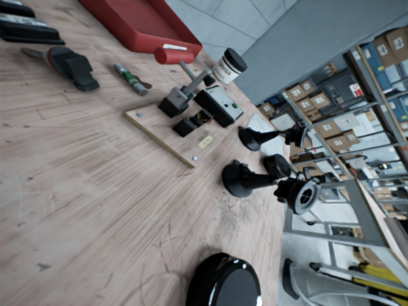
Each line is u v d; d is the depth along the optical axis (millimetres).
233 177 215
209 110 243
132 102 177
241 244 190
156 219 138
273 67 1379
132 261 114
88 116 139
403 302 1807
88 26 184
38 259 87
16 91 113
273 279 199
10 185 92
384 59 1201
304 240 1786
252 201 244
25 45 131
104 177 126
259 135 298
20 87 116
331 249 1607
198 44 316
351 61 1476
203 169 204
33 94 119
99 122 143
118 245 113
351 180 1243
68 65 118
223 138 270
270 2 805
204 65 354
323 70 2678
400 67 1987
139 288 110
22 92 116
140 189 140
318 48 1165
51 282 87
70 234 99
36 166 103
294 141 265
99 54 176
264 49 1305
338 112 1745
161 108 183
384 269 2323
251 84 1573
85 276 96
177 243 141
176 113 181
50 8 162
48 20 154
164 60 124
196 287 124
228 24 738
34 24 132
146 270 117
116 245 112
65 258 94
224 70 346
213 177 210
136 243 120
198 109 239
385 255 849
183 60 141
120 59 194
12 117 106
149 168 155
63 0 177
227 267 133
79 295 91
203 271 135
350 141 1830
